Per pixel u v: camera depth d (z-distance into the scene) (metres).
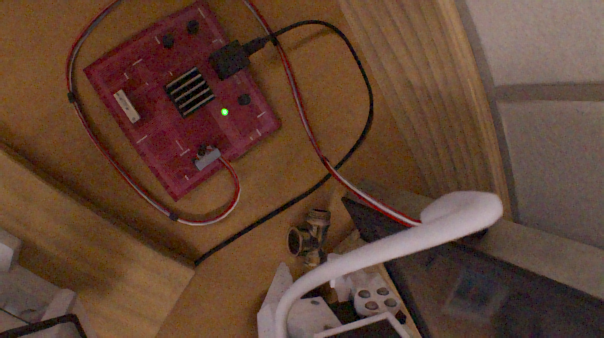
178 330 0.225
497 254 0.131
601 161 0.144
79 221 0.168
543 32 0.137
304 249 0.237
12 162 0.143
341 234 0.282
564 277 0.099
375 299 0.132
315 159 0.257
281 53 0.225
